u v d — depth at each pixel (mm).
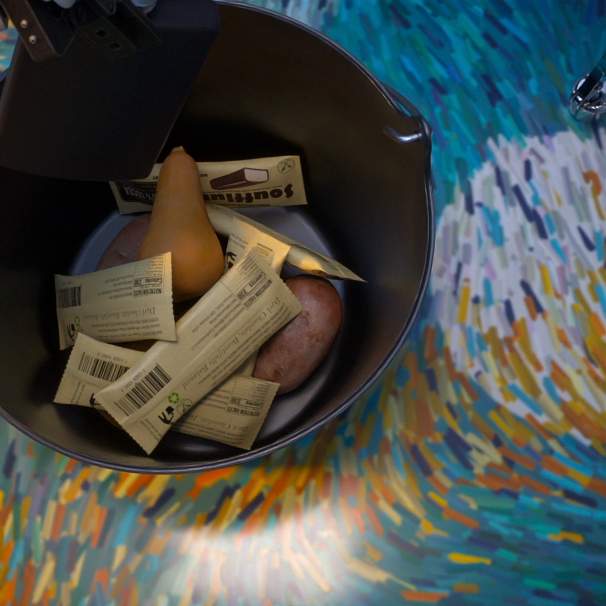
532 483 893
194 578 871
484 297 938
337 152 848
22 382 785
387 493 891
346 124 810
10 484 891
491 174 969
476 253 949
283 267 940
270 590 869
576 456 899
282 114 856
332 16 1014
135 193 925
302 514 886
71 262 938
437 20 1013
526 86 994
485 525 884
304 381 878
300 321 844
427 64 1000
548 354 924
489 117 985
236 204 926
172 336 792
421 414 909
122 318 821
